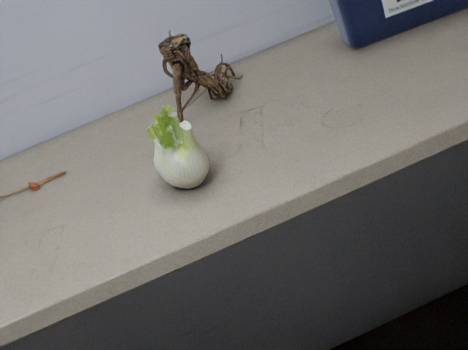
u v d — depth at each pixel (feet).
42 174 6.884
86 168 6.791
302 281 8.380
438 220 8.589
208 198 6.102
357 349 8.418
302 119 6.574
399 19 7.149
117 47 7.255
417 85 6.549
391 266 8.599
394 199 8.385
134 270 5.726
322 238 8.300
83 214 6.324
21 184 6.848
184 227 5.917
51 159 7.026
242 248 8.107
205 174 6.156
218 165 6.380
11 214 6.557
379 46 7.126
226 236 5.830
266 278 8.266
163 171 6.153
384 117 6.333
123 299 7.940
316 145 6.272
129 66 7.329
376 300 8.670
